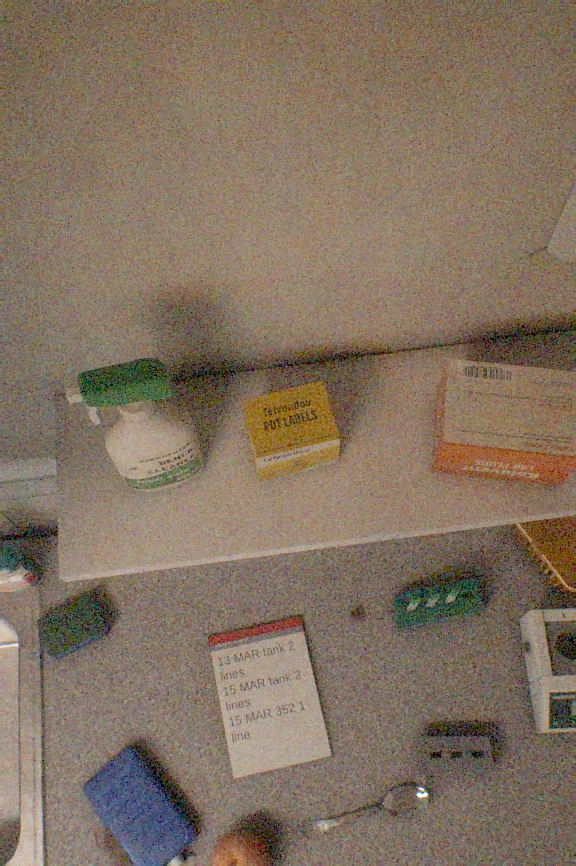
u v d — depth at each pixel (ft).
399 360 3.206
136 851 3.834
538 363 3.184
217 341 2.996
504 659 4.229
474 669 4.214
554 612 4.069
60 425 3.141
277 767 4.038
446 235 2.584
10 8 1.689
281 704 4.150
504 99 2.090
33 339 2.831
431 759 3.939
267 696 4.167
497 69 1.997
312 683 4.185
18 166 2.090
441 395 2.973
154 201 2.273
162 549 2.942
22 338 2.817
